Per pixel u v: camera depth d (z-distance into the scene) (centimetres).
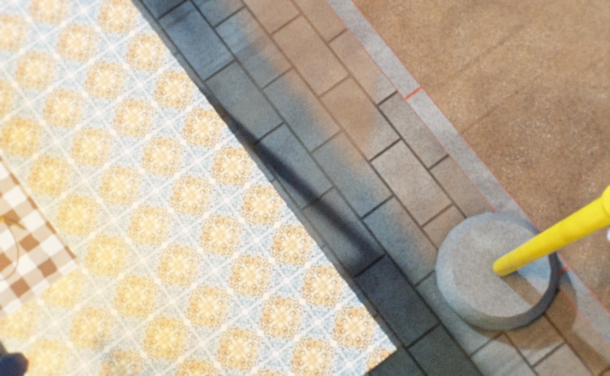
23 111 143.7
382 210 217.9
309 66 225.9
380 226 217.0
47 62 145.4
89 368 135.1
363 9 229.0
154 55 145.5
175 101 143.8
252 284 137.4
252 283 137.4
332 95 224.2
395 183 219.2
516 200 217.9
